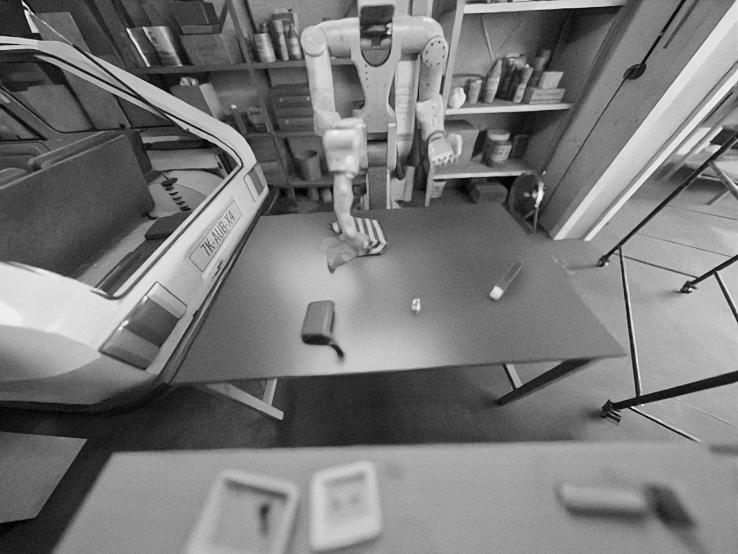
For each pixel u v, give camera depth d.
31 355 0.582
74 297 0.629
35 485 0.908
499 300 0.695
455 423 1.069
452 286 0.738
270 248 0.902
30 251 0.969
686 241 1.871
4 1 0.892
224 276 1.145
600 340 0.597
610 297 1.522
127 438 1.073
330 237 0.938
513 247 0.857
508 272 0.700
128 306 0.751
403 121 1.890
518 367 1.233
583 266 1.722
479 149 2.349
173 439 1.064
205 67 1.581
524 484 0.361
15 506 0.854
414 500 0.353
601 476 0.365
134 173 1.387
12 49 0.950
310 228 0.986
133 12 1.606
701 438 1.000
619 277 1.637
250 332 0.649
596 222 1.812
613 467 0.371
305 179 2.269
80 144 1.104
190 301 1.000
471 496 0.354
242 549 0.324
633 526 0.328
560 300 0.687
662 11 1.184
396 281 0.761
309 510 0.350
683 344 1.288
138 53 1.562
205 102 1.783
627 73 1.296
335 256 0.824
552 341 0.600
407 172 2.221
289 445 1.033
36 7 1.625
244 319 0.679
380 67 0.864
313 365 0.578
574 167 1.728
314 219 1.033
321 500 0.349
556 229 1.910
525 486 0.360
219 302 0.726
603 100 1.497
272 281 0.781
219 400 1.172
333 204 2.471
